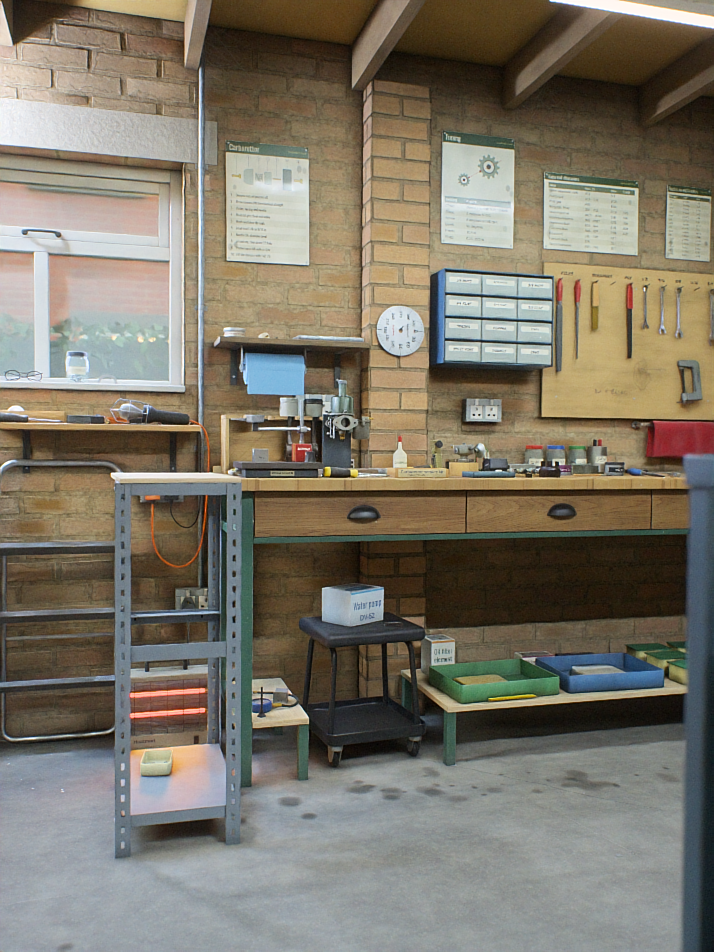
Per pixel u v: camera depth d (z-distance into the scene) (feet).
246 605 8.092
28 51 9.263
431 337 10.462
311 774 8.486
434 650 9.808
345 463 9.278
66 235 9.775
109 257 9.927
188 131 9.749
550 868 6.613
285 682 10.270
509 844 7.011
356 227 10.331
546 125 10.966
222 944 5.561
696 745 2.762
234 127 9.891
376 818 7.484
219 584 8.366
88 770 8.542
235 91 9.883
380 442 10.119
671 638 11.726
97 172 9.801
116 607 6.658
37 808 7.632
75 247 9.762
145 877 6.421
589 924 5.833
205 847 6.913
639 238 11.392
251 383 9.616
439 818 7.495
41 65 9.309
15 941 5.575
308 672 9.376
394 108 10.035
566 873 6.536
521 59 10.266
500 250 10.850
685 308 11.493
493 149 10.755
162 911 5.951
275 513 8.132
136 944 5.553
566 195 11.053
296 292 10.151
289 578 10.240
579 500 9.015
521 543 11.061
